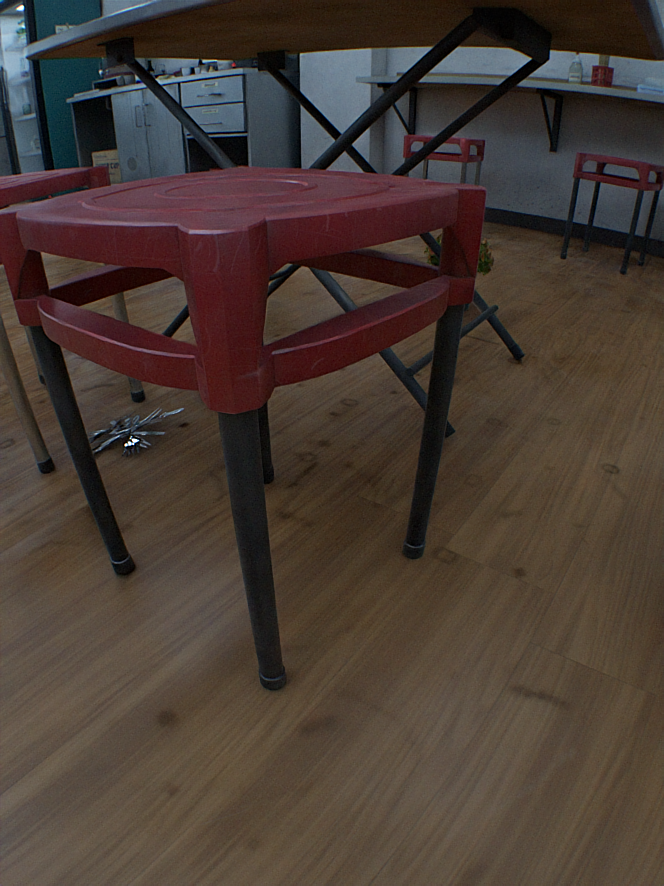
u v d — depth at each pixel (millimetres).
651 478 804
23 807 399
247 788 432
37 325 424
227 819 407
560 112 2061
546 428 928
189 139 2779
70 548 688
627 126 1944
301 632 583
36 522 730
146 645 565
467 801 416
